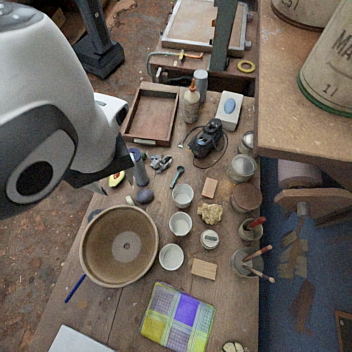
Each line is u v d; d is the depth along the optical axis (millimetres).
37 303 1439
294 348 559
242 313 733
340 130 238
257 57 321
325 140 231
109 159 309
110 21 3173
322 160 228
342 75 215
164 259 812
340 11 202
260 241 951
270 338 699
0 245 1616
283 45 316
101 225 794
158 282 762
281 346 624
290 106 255
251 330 711
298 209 456
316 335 485
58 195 1820
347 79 214
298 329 556
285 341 607
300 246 613
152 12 3332
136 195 904
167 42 1438
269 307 747
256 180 985
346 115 245
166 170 1004
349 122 244
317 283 513
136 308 736
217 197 941
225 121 1072
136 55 2790
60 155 184
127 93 2440
